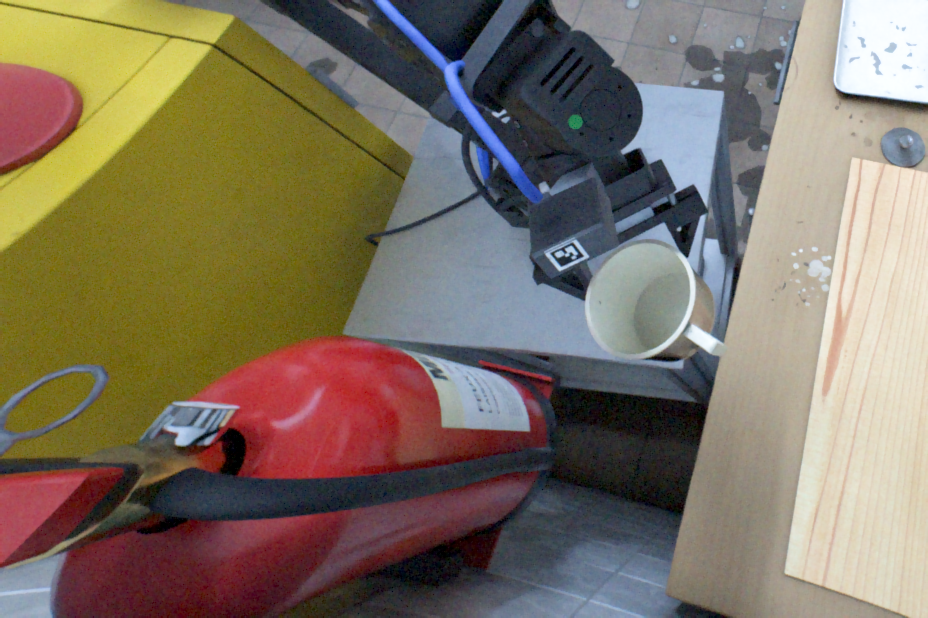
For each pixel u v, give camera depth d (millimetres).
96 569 376
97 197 575
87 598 374
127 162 585
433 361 527
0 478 310
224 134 653
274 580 382
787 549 685
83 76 608
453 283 797
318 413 399
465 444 507
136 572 372
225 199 669
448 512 510
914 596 665
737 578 675
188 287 659
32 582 594
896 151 877
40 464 337
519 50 398
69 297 582
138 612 370
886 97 902
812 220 843
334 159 794
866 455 718
